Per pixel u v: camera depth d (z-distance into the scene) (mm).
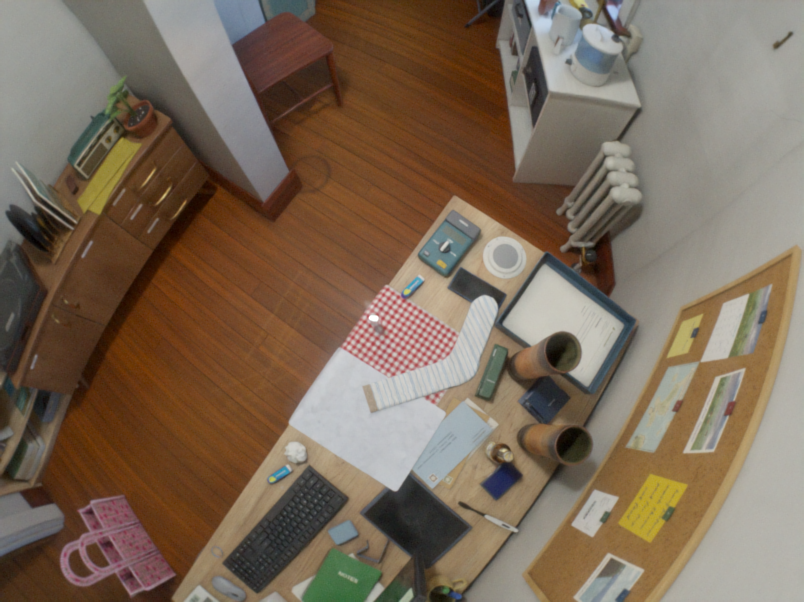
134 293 2077
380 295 1297
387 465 1193
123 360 2002
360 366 1250
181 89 1215
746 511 382
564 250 2089
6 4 922
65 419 1922
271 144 1757
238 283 2084
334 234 2133
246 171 1721
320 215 2154
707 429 610
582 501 908
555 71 1478
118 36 1031
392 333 1272
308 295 2070
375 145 2236
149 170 1586
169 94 1339
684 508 529
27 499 1645
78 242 1400
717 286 894
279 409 1960
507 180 2192
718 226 1043
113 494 1842
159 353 2012
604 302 1280
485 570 1151
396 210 2157
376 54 2375
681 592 391
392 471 1187
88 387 1956
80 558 1726
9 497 1578
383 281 2083
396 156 2221
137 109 1426
